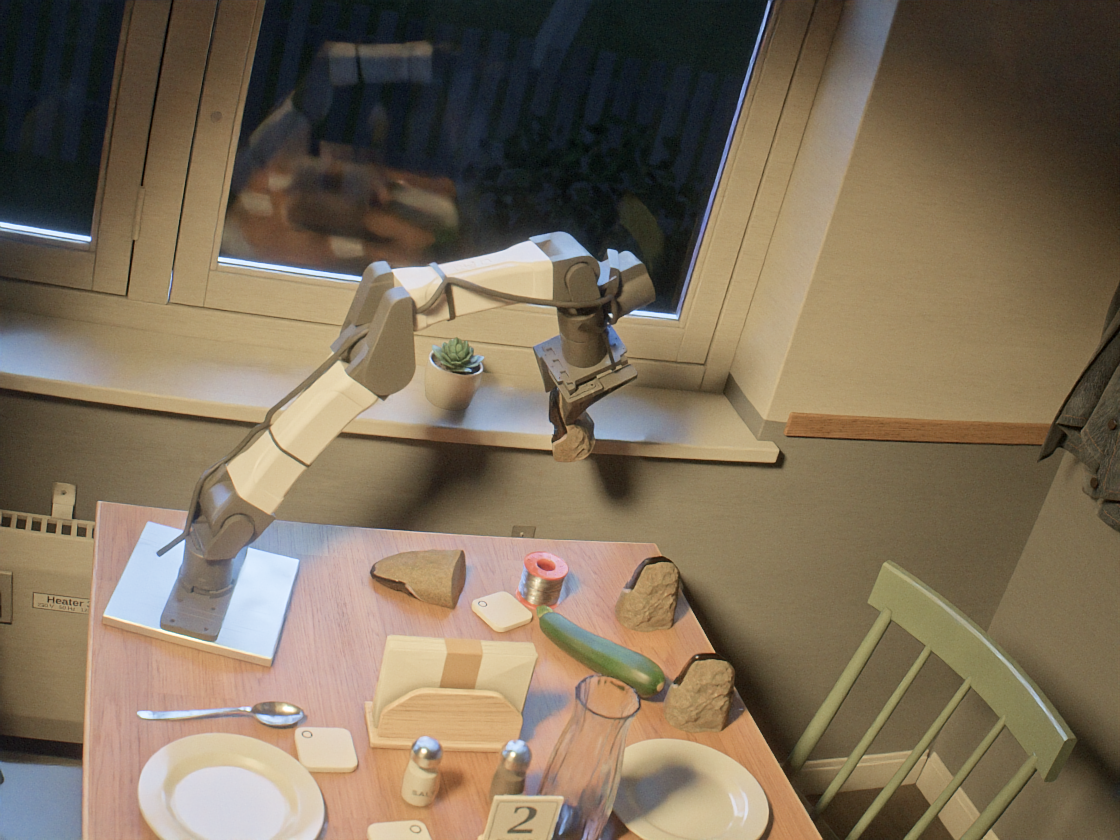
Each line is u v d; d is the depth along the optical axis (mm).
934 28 1940
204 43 1695
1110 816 2001
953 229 2067
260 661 1330
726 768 1382
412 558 1573
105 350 1684
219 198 1770
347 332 1444
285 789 1151
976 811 2303
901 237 2033
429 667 1283
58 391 1571
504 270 1481
